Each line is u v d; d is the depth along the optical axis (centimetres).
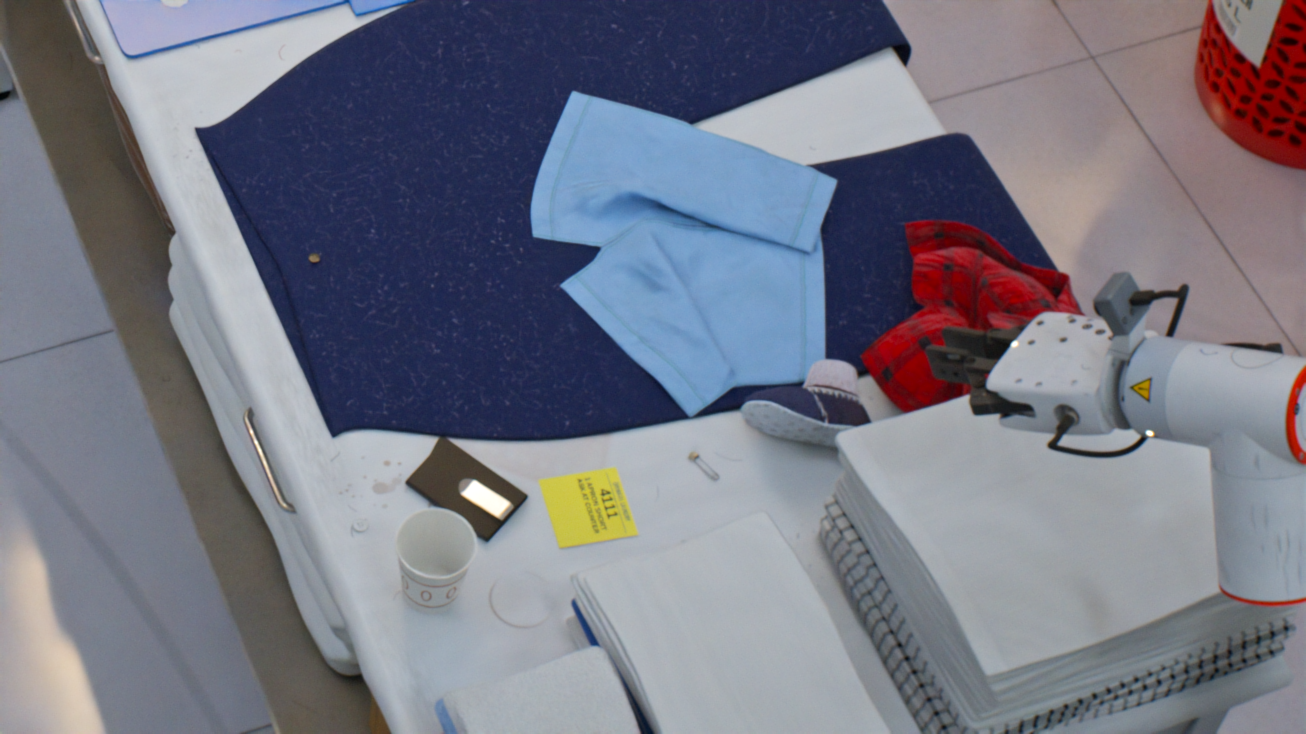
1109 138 425.6
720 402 295.0
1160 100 430.0
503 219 308.7
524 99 318.7
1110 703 273.4
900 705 274.9
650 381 296.4
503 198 310.5
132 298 379.8
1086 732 273.4
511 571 283.3
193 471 363.9
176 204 310.4
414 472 288.8
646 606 270.8
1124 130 426.5
